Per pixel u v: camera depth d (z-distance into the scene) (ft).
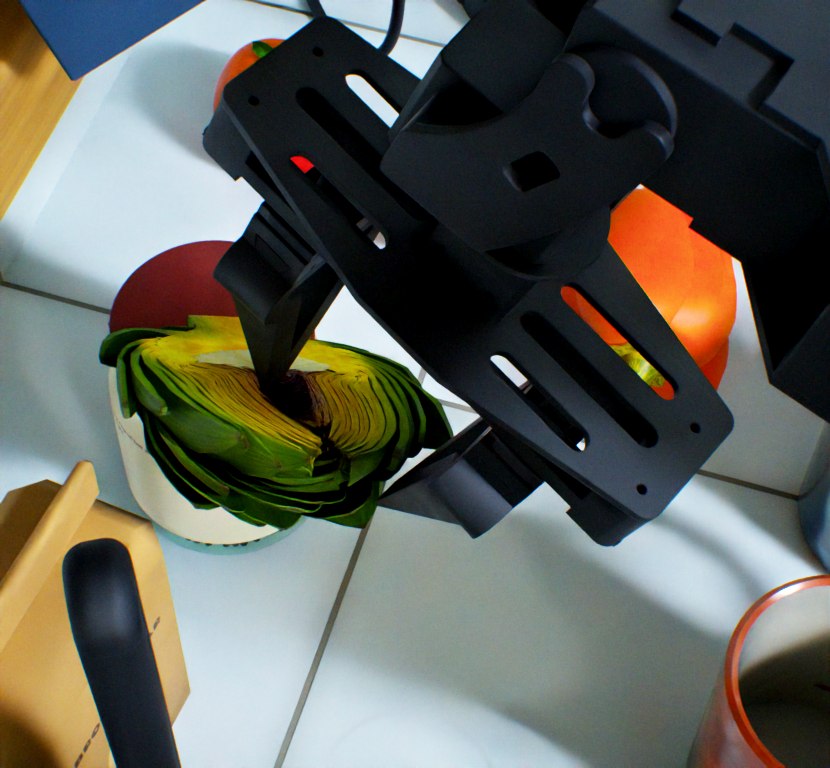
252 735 2.034
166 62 2.659
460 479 1.448
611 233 2.180
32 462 2.241
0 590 1.618
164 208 2.492
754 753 1.711
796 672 1.993
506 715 2.058
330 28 1.421
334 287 1.593
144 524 1.746
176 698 1.981
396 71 1.428
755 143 1.014
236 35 2.697
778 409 2.321
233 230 2.472
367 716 2.052
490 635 2.117
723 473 2.260
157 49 2.675
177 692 1.976
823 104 0.999
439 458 1.617
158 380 1.654
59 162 2.497
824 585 1.819
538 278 1.258
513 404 1.339
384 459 1.662
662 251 2.163
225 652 2.094
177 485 1.714
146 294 1.967
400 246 1.360
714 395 1.411
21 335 2.356
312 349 1.807
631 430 1.427
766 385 2.343
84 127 2.558
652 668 2.098
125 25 0.605
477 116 1.179
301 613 2.127
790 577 2.175
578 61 1.033
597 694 2.076
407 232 1.368
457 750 2.031
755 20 1.022
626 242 2.166
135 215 2.483
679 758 2.033
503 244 1.189
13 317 2.373
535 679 2.085
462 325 1.351
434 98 1.183
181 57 2.666
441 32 2.713
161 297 1.965
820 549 2.156
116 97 2.615
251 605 2.132
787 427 2.305
